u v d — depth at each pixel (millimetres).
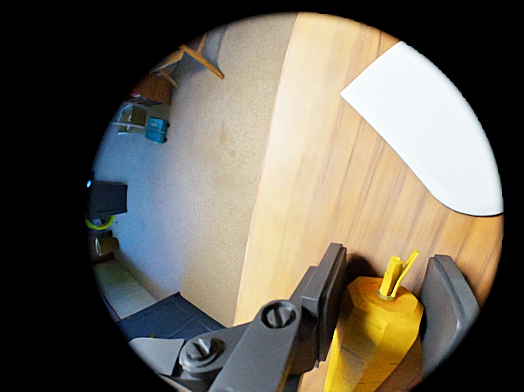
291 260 103
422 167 70
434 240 74
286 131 93
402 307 61
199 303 1545
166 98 1308
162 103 1329
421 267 77
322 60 81
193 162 1330
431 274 63
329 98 83
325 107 84
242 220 1217
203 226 1375
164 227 1594
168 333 1201
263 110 1046
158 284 1802
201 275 1470
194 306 1567
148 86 1132
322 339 54
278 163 98
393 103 70
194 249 1457
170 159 1438
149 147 1551
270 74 996
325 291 53
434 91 63
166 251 1636
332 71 80
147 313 1298
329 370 84
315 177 91
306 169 92
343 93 78
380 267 85
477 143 60
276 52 961
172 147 1411
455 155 64
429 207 73
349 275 91
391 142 74
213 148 1234
